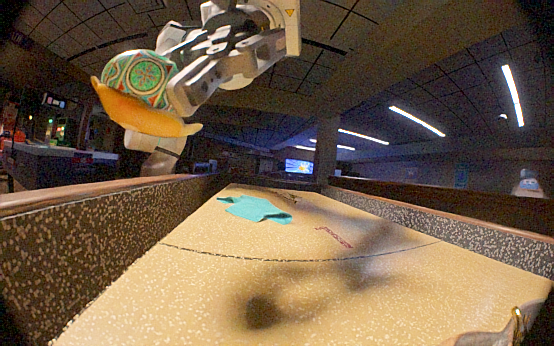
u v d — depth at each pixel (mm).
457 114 2133
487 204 591
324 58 2140
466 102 1618
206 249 174
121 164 4213
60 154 640
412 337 50
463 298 61
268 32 98
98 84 52
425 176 5632
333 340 67
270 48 100
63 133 1883
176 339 53
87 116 2435
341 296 114
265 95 3477
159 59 66
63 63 1096
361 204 689
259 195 639
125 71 53
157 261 123
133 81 58
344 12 1174
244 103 3425
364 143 7082
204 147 9225
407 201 1581
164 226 338
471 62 836
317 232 289
